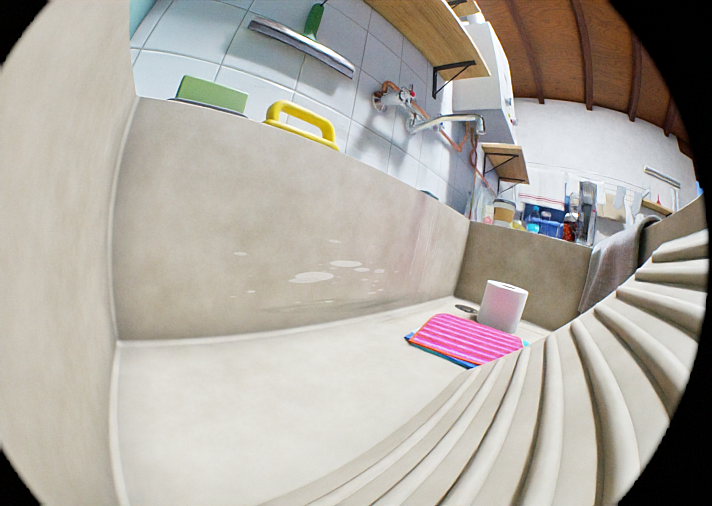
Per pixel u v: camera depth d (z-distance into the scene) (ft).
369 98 1.624
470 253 2.194
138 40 0.565
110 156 0.399
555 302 1.459
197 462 0.315
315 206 0.988
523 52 3.302
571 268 1.351
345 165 1.035
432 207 1.611
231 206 0.768
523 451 0.169
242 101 0.864
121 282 0.569
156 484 0.213
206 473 0.297
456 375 0.836
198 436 0.387
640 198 1.804
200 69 0.870
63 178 0.177
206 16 0.732
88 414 0.194
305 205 0.956
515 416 0.275
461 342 1.096
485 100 2.106
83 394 0.205
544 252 1.579
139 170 0.539
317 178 0.960
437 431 0.401
